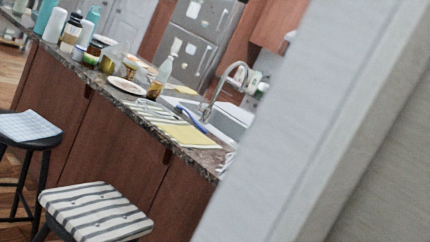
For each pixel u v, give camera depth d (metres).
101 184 1.473
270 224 0.662
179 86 2.521
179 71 4.213
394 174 0.940
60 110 2.423
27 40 5.017
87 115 2.265
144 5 5.748
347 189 0.936
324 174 0.687
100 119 2.195
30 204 2.263
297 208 0.673
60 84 2.447
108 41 2.954
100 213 1.282
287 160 0.654
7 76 3.992
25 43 5.016
